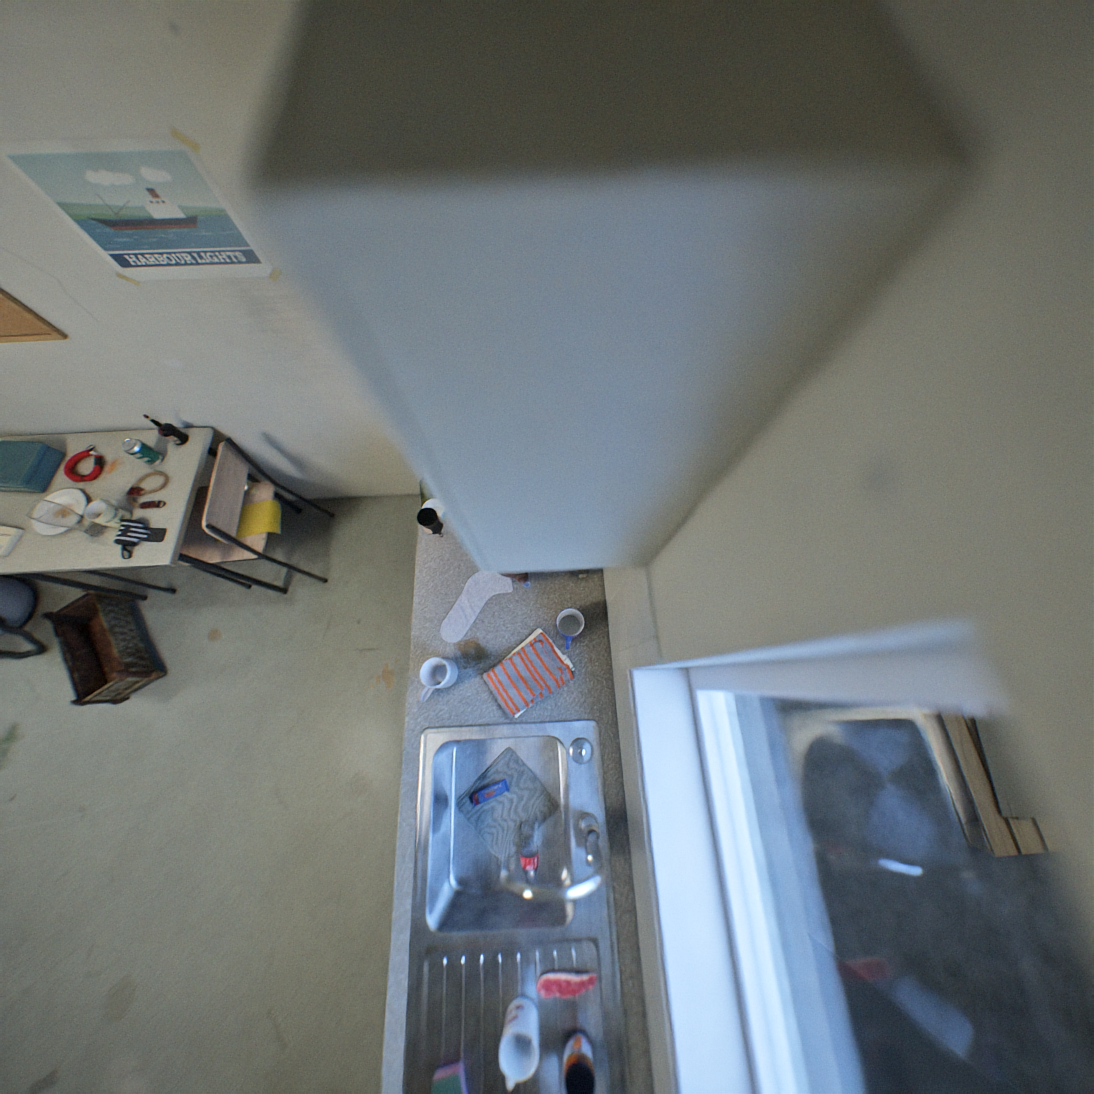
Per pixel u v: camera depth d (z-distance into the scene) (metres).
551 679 1.122
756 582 0.352
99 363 1.346
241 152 0.840
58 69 0.716
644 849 0.840
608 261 0.191
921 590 0.197
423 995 0.919
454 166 0.162
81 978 1.634
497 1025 0.904
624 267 0.194
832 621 0.259
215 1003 1.604
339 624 2.116
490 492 0.416
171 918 1.698
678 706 0.886
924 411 0.191
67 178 0.865
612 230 0.177
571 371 0.258
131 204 0.917
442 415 0.294
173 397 1.515
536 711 1.123
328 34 0.200
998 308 0.158
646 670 0.913
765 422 0.326
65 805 1.845
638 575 0.773
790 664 0.519
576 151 0.165
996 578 0.163
